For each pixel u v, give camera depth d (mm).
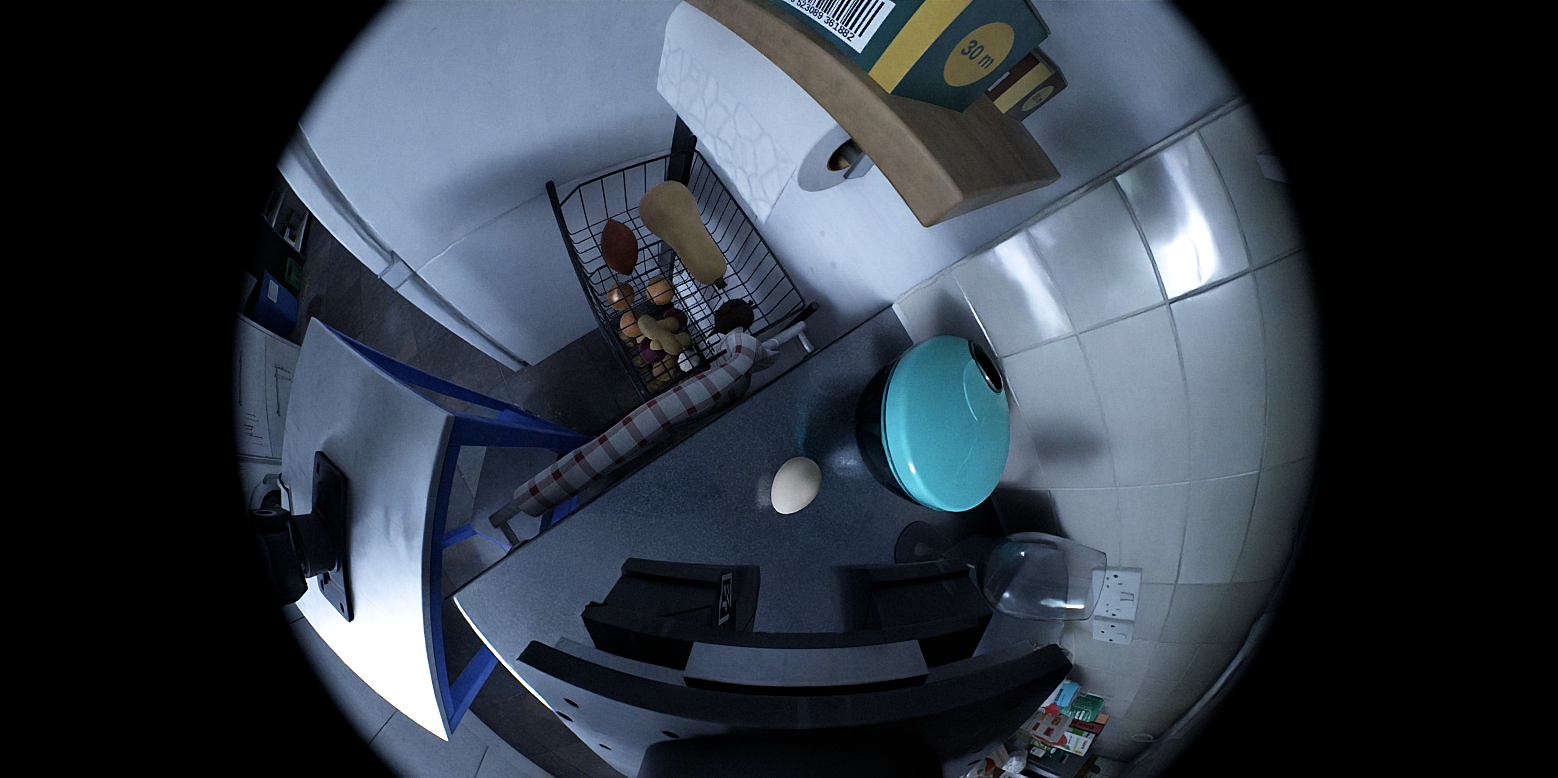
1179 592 138
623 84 314
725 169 243
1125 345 182
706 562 265
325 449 95
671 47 185
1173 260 112
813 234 459
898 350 391
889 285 402
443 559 673
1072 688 289
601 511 241
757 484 296
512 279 540
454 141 197
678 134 569
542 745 553
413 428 164
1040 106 139
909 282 373
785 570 288
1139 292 153
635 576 65
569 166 401
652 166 537
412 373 331
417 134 138
